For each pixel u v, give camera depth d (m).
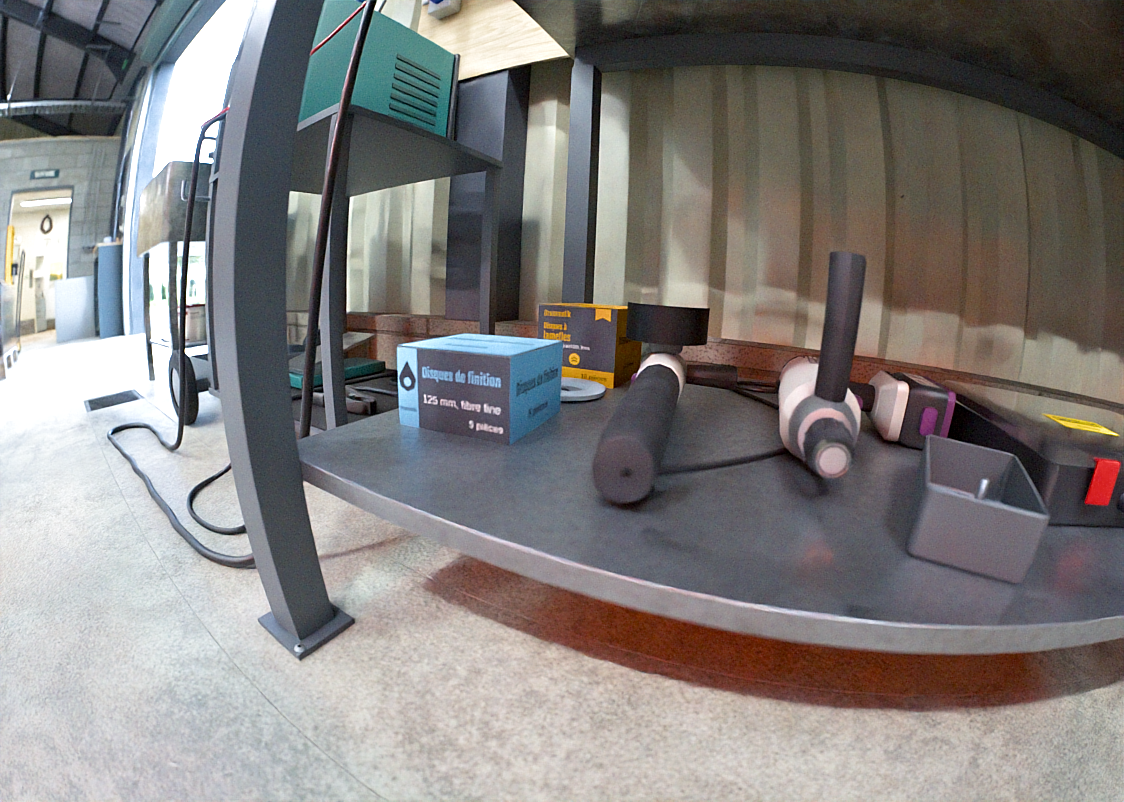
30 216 3.719
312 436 0.398
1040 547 0.184
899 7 0.394
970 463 0.281
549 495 0.317
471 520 0.275
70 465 0.530
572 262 0.870
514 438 0.423
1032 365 0.646
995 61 0.383
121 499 0.489
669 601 0.214
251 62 0.229
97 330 3.059
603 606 0.456
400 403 0.452
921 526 0.211
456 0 0.900
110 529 0.404
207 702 0.229
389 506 0.293
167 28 1.896
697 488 0.335
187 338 1.192
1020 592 0.150
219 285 0.276
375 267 1.361
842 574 0.211
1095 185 0.425
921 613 0.164
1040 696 0.176
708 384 0.601
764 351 0.813
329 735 0.246
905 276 0.776
